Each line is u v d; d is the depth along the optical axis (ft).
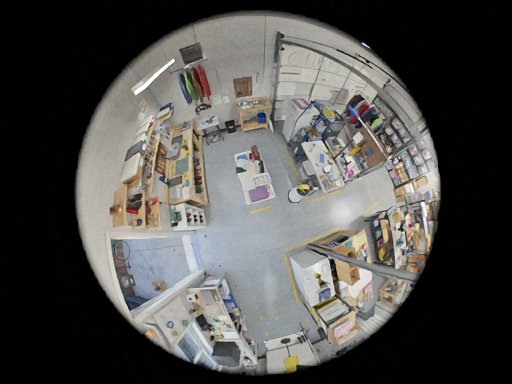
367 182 9.377
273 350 4.506
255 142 10.483
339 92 7.871
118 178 2.572
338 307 3.441
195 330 3.035
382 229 7.207
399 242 4.424
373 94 7.165
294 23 2.099
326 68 5.341
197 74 4.456
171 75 3.958
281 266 7.488
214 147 10.389
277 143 10.453
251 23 2.174
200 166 9.003
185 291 4.312
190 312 3.522
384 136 9.273
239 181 9.359
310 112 6.884
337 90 7.649
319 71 5.771
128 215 2.850
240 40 3.256
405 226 4.574
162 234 4.599
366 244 5.079
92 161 1.305
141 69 2.337
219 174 9.553
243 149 10.254
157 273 6.877
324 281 4.413
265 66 5.460
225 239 8.080
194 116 8.071
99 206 1.570
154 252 7.468
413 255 3.406
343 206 8.701
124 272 5.872
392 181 9.414
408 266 3.329
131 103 2.763
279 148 10.282
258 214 8.615
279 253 7.781
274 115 10.559
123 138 2.745
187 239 7.996
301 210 8.672
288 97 8.544
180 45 2.356
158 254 7.449
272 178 9.423
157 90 4.371
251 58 4.687
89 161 1.176
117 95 1.695
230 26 2.186
